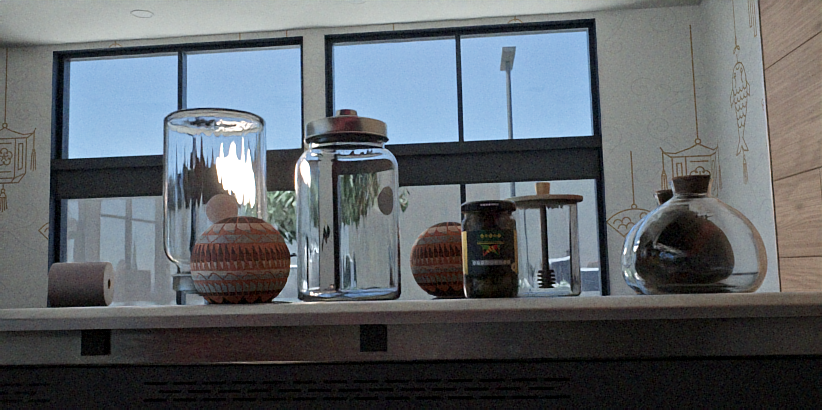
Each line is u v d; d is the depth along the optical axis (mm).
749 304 688
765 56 1401
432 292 1083
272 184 6270
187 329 784
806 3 1224
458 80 6223
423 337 756
